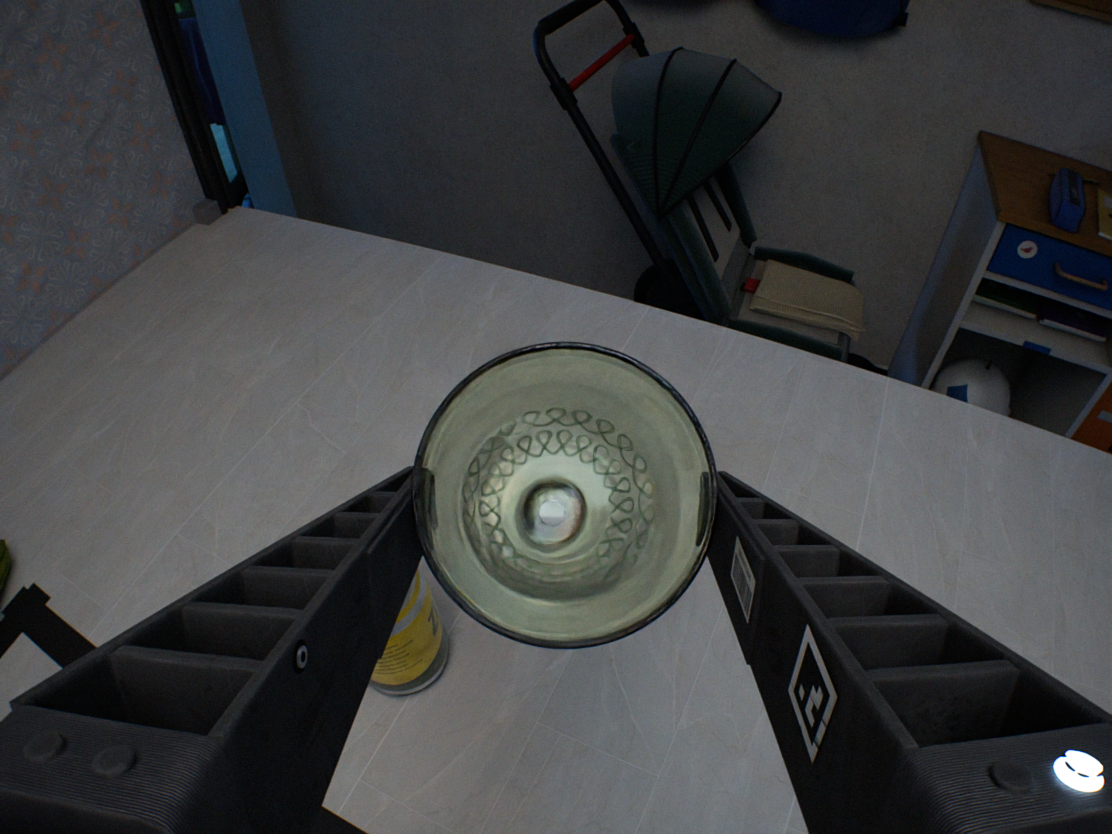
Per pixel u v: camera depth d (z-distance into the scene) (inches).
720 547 5.53
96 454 23.26
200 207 33.60
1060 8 40.55
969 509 21.30
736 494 5.92
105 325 28.63
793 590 3.81
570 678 17.86
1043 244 41.65
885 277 65.47
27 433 24.06
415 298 29.05
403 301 28.92
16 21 21.09
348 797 15.66
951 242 55.38
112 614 18.85
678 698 17.44
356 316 28.30
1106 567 19.53
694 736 16.74
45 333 27.86
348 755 16.39
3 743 2.12
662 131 44.55
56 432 24.07
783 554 4.42
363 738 16.70
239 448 23.40
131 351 27.25
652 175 46.65
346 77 71.89
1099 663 17.32
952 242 54.98
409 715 17.15
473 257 85.69
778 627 4.04
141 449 23.41
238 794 2.44
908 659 3.47
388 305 28.76
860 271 66.21
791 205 64.13
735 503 5.34
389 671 15.80
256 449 23.36
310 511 21.56
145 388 25.63
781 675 3.92
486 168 74.80
